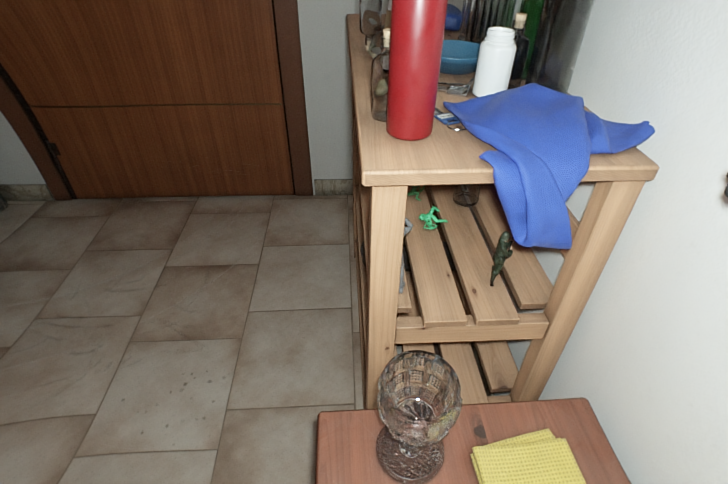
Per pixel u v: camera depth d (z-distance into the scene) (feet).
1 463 3.156
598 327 1.918
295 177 5.883
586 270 1.781
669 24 1.461
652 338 1.569
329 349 3.954
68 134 5.277
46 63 4.754
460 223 2.567
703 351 1.348
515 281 2.166
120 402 3.487
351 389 3.629
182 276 4.715
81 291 4.496
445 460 1.686
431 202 4.126
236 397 3.552
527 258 2.314
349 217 5.685
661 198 1.508
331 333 4.104
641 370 1.631
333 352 3.928
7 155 5.466
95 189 5.795
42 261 4.867
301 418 3.417
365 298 3.076
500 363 2.653
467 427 1.798
